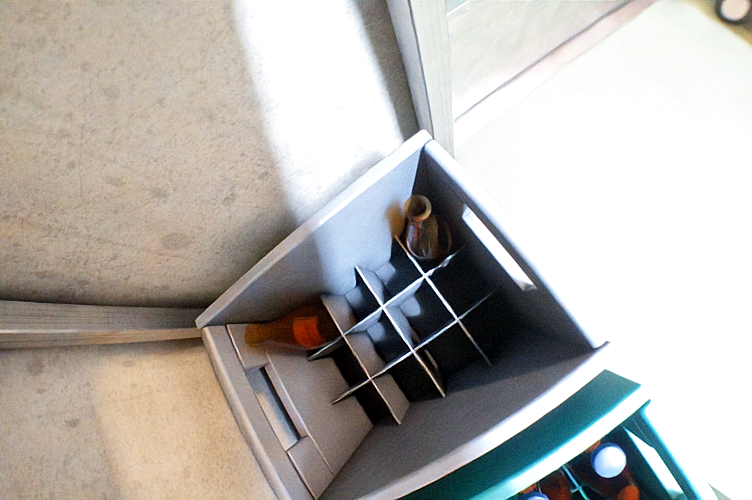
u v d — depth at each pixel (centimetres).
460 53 40.2
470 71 45.4
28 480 13.0
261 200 31.7
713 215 38.1
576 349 20.8
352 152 34.6
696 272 37.6
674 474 14.9
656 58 46.7
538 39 47.2
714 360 33.5
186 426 29.8
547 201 48.8
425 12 17.4
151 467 22.7
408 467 21.1
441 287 49.4
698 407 32.8
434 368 41.1
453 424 24.5
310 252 30.5
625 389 17.1
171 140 19.1
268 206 33.4
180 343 37.7
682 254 39.0
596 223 45.2
